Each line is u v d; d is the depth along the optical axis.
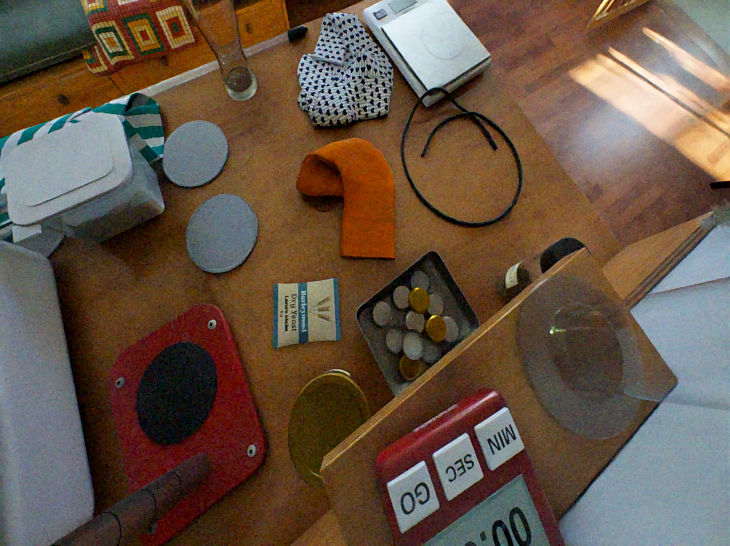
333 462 0.125
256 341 0.307
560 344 0.149
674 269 0.259
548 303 0.155
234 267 0.326
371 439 0.129
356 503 0.121
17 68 0.985
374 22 0.441
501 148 0.412
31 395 0.229
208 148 0.369
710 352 0.152
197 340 0.292
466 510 0.107
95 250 0.322
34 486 0.207
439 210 0.373
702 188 1.530
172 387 0.276
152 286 0.316
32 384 0.233
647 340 0.153
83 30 1.019
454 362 0.142
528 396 0.140
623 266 0.317
